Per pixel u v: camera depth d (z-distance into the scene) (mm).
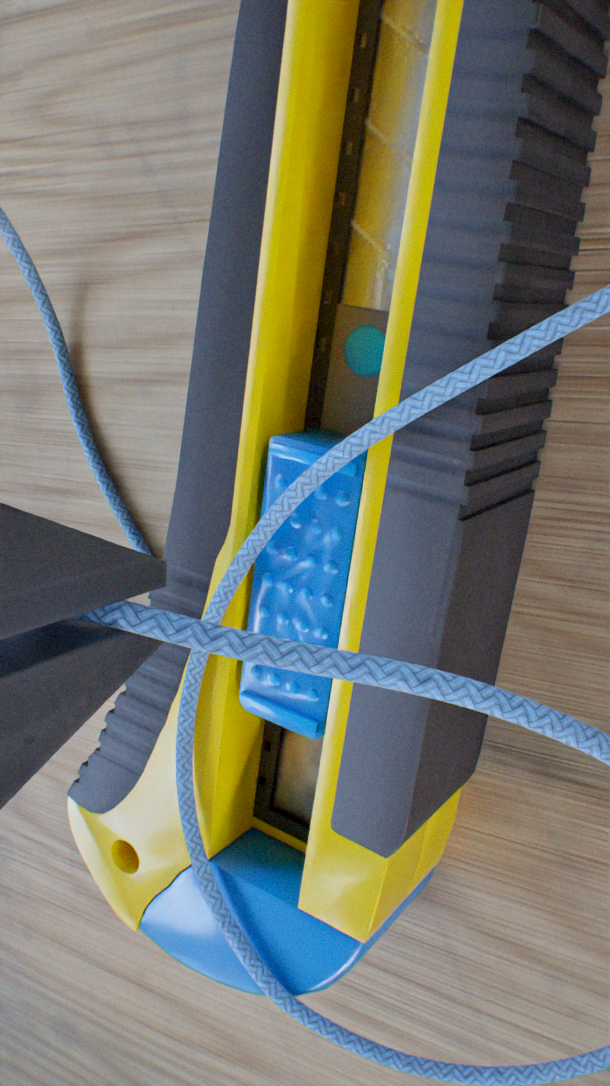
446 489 117
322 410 138
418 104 123
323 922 142
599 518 134
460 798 155
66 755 206
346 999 177
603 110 124
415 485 119
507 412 120
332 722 134
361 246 131
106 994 215
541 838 149
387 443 120
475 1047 164
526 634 144
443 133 109
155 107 161
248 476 133
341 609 130
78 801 166
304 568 132
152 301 169
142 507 180
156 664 150
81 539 78
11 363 191
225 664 142
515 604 144
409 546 122
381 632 126
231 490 135
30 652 77
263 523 129
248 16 119
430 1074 141
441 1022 167
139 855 161
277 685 139
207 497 138
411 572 122
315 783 155
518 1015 158
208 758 148
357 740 132
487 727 150
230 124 123
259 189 123
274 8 117
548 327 107
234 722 147
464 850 157
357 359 132
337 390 136
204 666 143
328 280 134
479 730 147
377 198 128
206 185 158
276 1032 189
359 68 125
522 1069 137
